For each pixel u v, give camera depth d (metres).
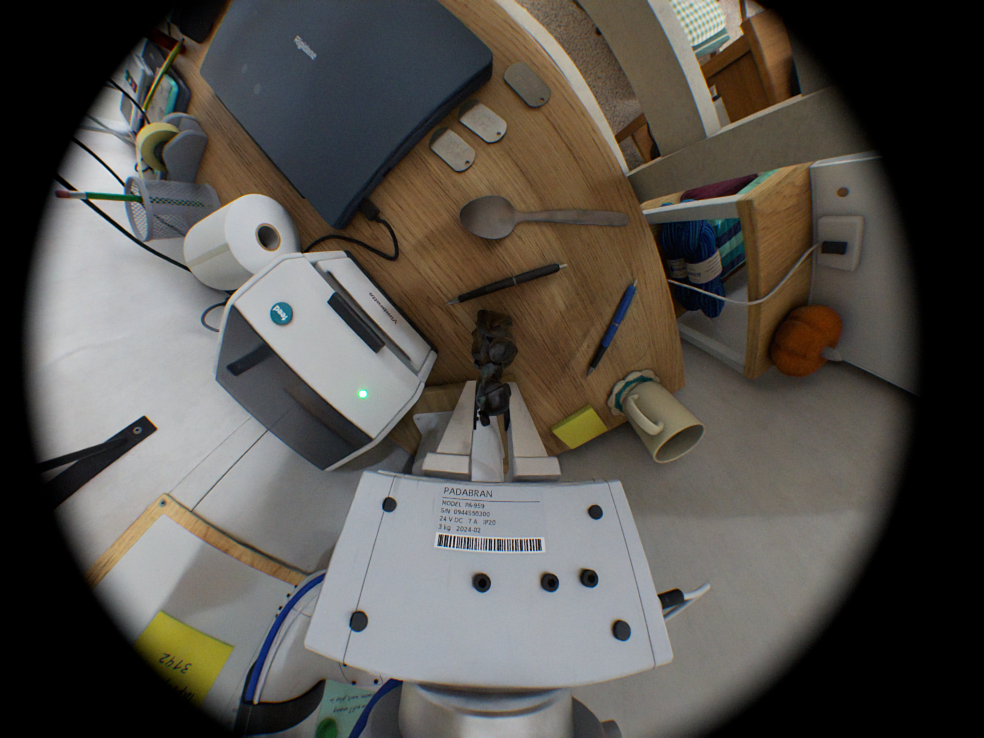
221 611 0.066
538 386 0.276
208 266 0.126
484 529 0.063
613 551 0.052
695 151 0.084
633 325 0.223
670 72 0.062
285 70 0.089
